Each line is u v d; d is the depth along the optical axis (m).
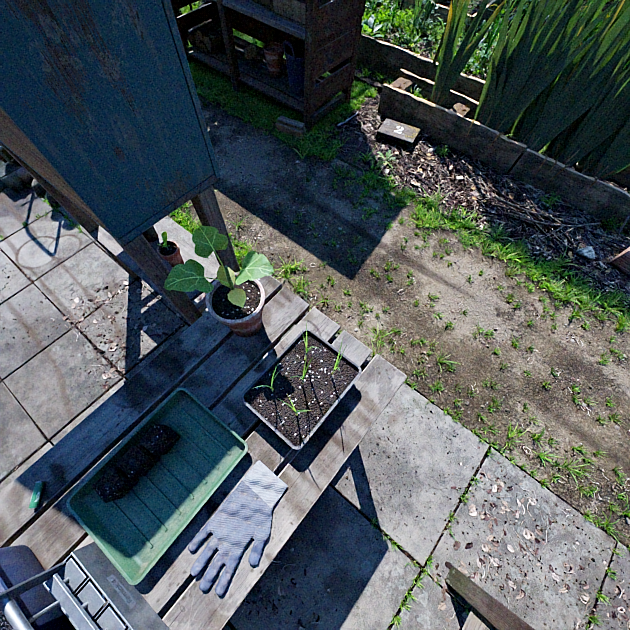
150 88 0.466
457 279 1.418
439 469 1.070
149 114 0.489
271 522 0.464
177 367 0.565
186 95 0.515
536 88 1.433
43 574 0.362
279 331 0.600
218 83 2.080
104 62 0.404
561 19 1.245
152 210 0.606
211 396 0.544
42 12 0.336
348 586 0.929
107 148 0.473
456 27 1.481
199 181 0.652
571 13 1.216
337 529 0.990
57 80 0.380
